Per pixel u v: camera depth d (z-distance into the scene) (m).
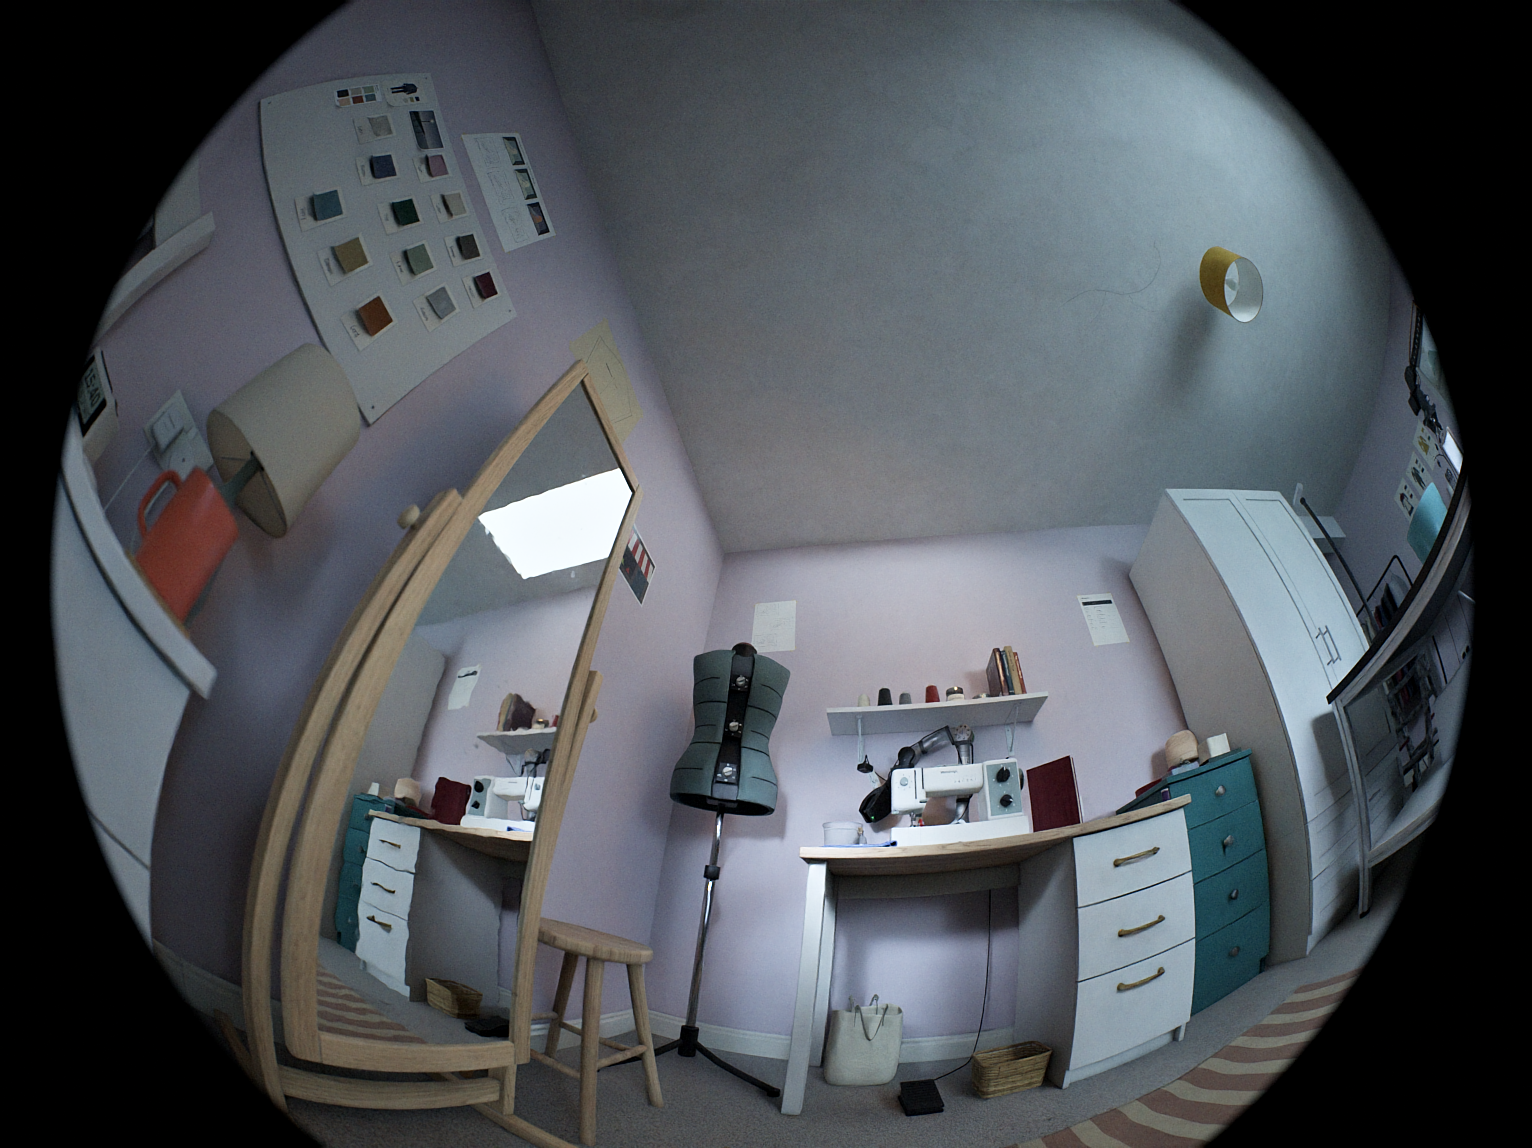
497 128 0.639
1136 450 1.697
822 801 1.561
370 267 0.461
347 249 0.391
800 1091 0.550
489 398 0.874
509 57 0.509
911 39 0.614
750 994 1.101
